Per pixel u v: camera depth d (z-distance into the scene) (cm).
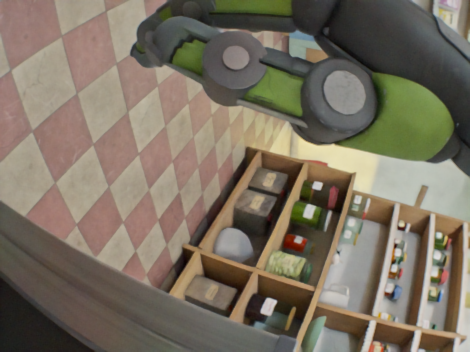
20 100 79.7
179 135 166.5
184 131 169.9
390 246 202.9
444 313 185.9
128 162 135.0
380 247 232.3
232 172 243.9
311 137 10.8
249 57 9.4
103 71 108.0
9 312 27.0
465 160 10.1
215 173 217.3
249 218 224.8
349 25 8.9
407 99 9.0
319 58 287.8
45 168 95.1
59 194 103.3
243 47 9.4
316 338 157.7
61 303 28.4
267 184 240.2
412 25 8.8
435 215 218.3
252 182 242.5
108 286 30.0
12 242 33.8
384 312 195.4
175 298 29.2
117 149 126.6
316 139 10.8
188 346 25.8
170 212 176.8
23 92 79.9
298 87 9.7
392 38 8.7
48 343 25.1
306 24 9.6
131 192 141.6
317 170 241.8
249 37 9.5
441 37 9.1
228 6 10.2
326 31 9.4
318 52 284.0
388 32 8.7
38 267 31.4
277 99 9.9
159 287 183.9
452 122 9.3
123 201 137.8
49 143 94.5
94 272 31.1
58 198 103.2
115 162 127.4
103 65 107.1
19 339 25.0
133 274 156.5
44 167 94.7
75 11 87.4
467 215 335.4
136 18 114.2
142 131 138.4
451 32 9.7
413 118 9.1
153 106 140.8
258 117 265.5
